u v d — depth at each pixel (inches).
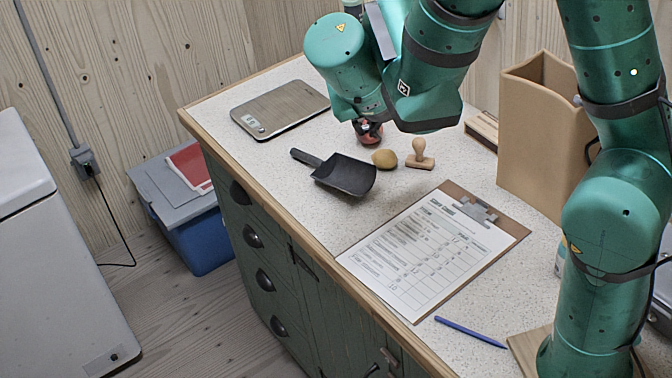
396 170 58.62
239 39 102.96
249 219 70.03
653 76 29.09
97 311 80.50
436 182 56.86
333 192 57.39
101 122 95.85
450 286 47.99
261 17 97.09
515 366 42.51
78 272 76.04
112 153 99.47
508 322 45.21
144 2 90.70
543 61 51.33
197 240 95.26
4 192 66.75
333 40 39.85
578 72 30.55
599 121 31.03
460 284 48.02
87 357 83.08
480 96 63.11
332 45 39.77
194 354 89.65
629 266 30.31
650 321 43.00
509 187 54.68
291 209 56.37
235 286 98.27
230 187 67.63
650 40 28.50
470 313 46.20
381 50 38.96
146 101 98.66
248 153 62.87
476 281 48.29
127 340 85.81
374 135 52.38
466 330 44.77
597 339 35.51
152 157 104.13
